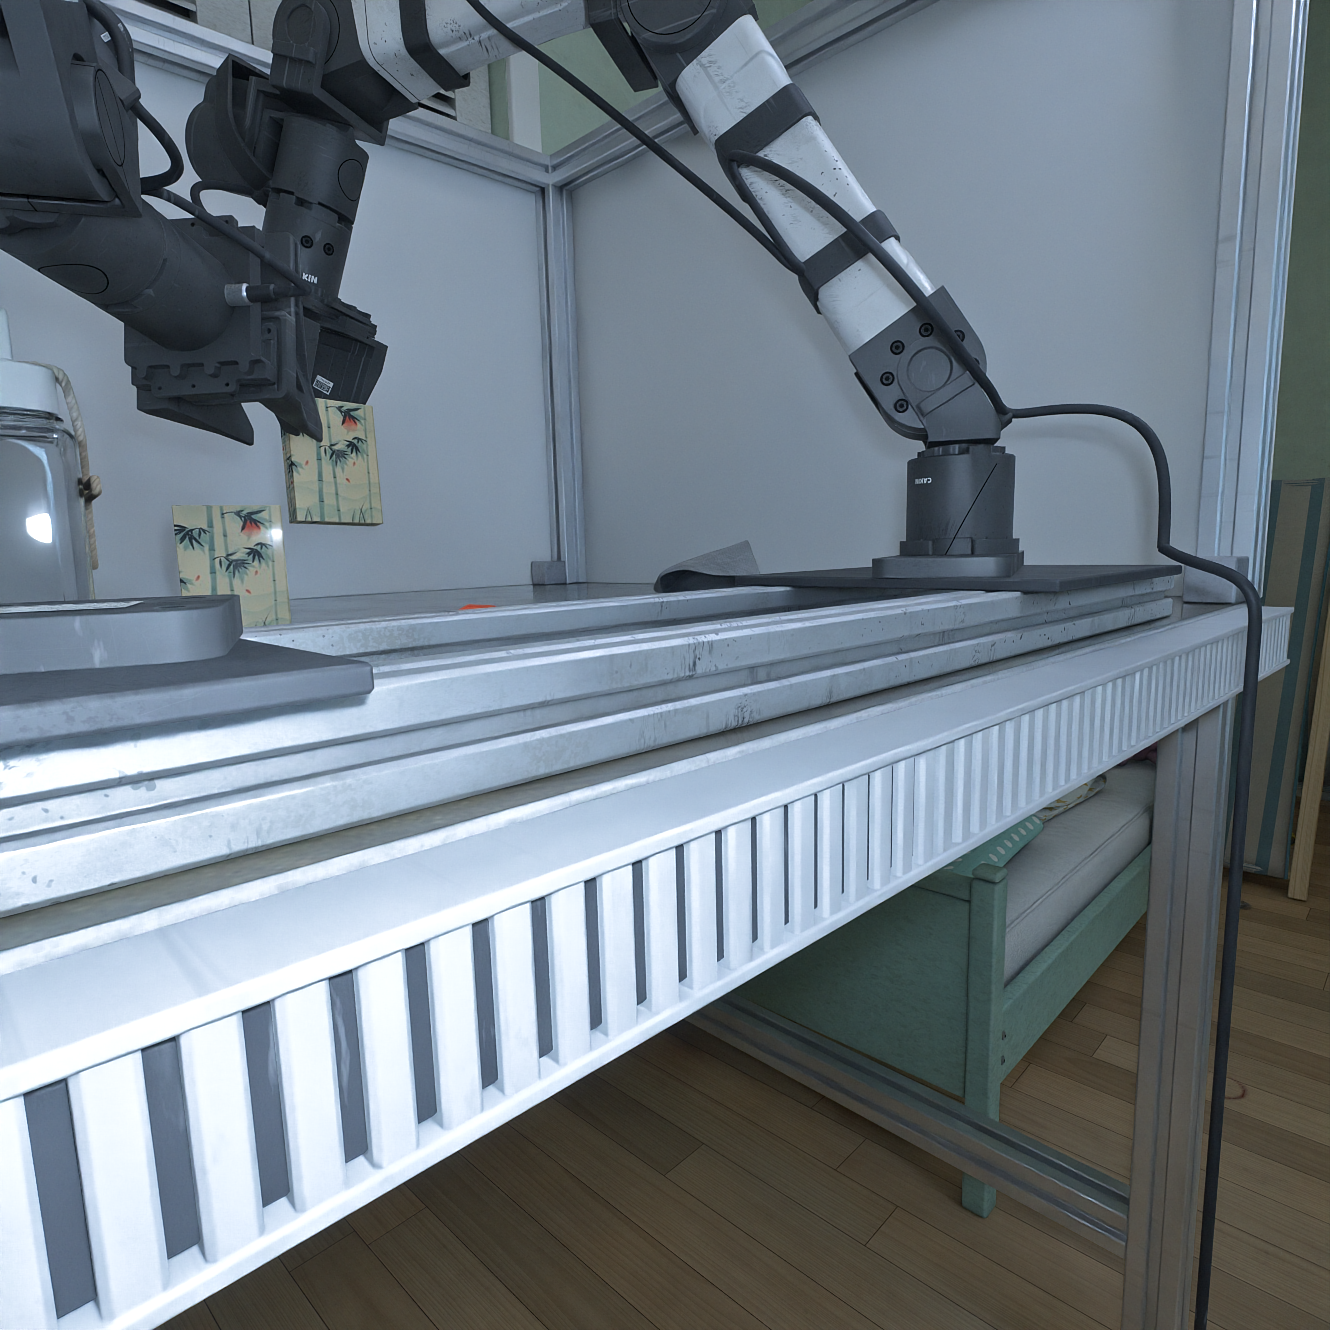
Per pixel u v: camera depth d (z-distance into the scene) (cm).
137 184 35.2
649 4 47.5
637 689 23.0
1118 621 48.7
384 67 55.2
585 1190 111.9
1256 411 64.8
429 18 53.1
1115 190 73.4
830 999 118.4
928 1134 93.4
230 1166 11.8
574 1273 99.2
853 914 22.8
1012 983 113.2
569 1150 119.4
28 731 11.9
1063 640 43.0
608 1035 17.0
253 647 18.4
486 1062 15.2
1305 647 207.6
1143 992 74.5
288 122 56.8
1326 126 245.3
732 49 47.8
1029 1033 114.8
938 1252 100.8
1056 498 80.0
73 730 12.3
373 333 64.3
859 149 90.3
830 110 92.2
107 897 14.0
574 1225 106.2
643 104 106.6
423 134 107.5
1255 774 206.1
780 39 92.0
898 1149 118.0
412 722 17.8
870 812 23.7
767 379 102.8
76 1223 10.8
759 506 106.0
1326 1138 118.0
